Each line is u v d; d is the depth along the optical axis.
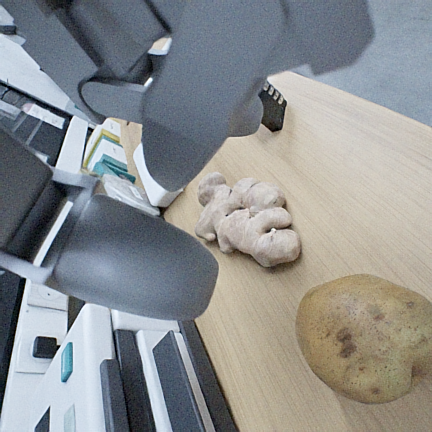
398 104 1.063
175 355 0.200
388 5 1.248
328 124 0.254
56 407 0.208
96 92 0.077
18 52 1.932
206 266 0.056
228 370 0.244
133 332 0.242
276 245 0.223
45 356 0.405
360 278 0.138
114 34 0.066
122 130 0.928
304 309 0.148
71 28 0.061
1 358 0.393
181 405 0.175
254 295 0.255
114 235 0.051
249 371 0.226
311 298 0.148
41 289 0.514
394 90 1.096
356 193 0.209
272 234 0.231
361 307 0.119
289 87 0.318
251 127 0.081
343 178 0.223
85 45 0.065
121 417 0.154
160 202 0.429
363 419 0.146
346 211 0.211
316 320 0.134
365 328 0.113
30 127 1.064
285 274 0.237
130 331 0.234
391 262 0.170
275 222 0.244
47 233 0.060
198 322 0.301
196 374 0.235
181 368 0.190
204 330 0.289
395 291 0.122
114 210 0.054
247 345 0.239
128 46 0.071
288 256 0.220
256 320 0.243
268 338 0.225
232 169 0.351
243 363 0.235
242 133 0.082
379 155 0.202
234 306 0.270
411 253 0.162
